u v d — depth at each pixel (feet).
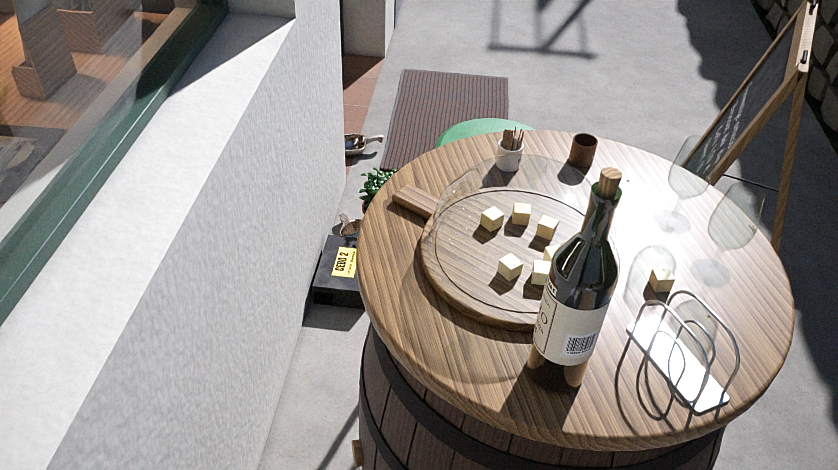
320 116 6.812
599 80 10.870
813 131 10.038
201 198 3.927
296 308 6.665
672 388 2.915
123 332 3.156
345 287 7.039
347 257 7.357
